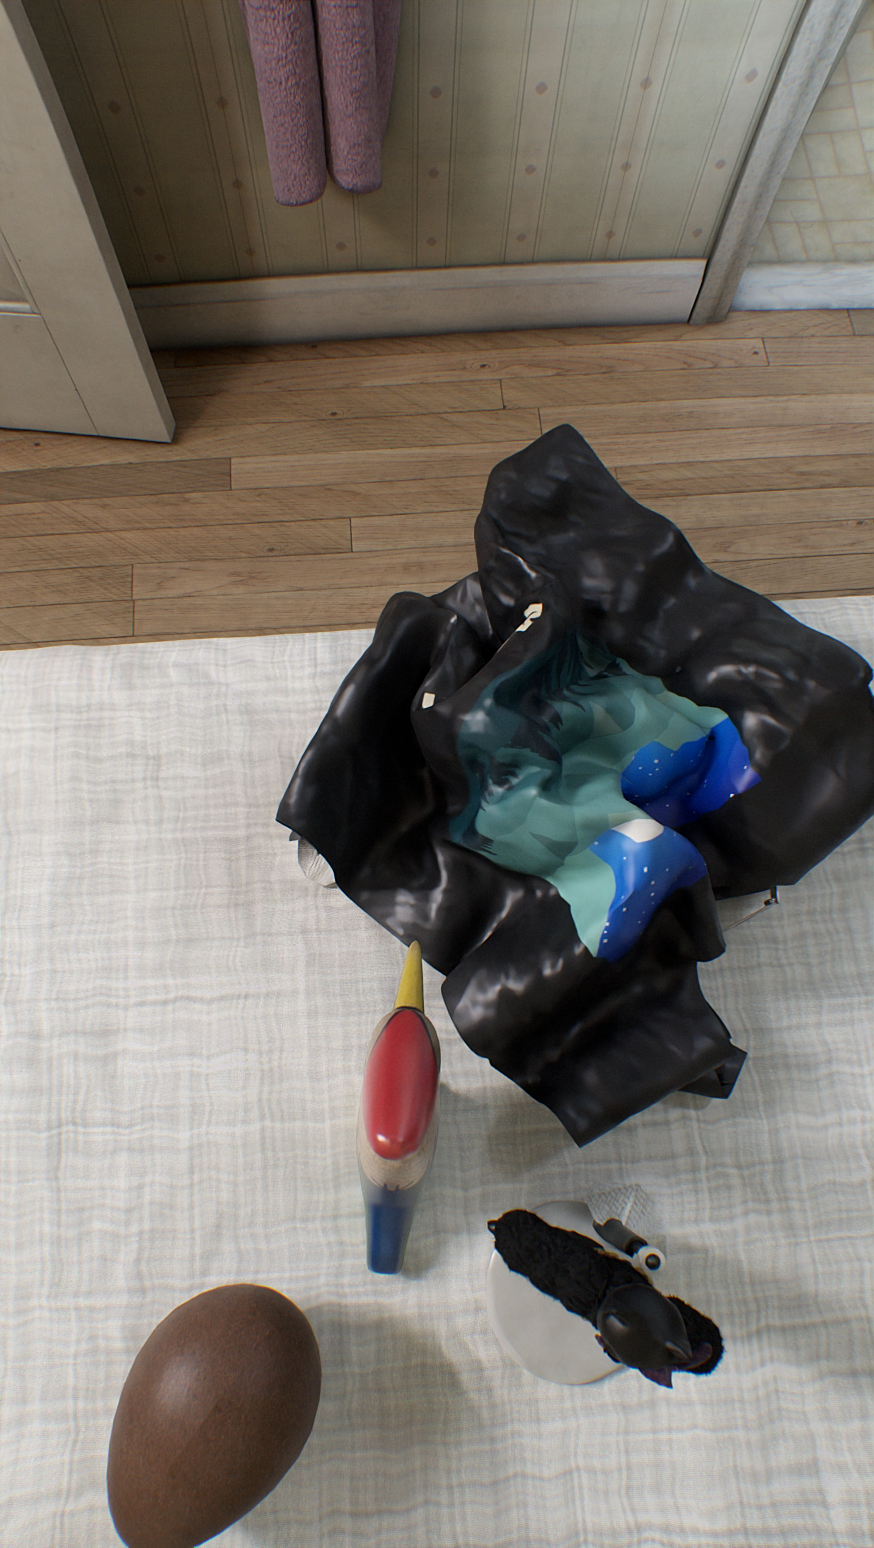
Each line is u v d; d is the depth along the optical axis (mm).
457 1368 310
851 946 356
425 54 1035
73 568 1307
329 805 322
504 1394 307
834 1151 333
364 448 1375
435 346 1434
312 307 1367
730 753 335
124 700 378
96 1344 310
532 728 299
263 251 1279
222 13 984
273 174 1006
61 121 901
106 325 1140
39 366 1225
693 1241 320
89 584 1299
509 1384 308
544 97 1093
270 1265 319
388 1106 223
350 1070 339
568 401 1405
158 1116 333
